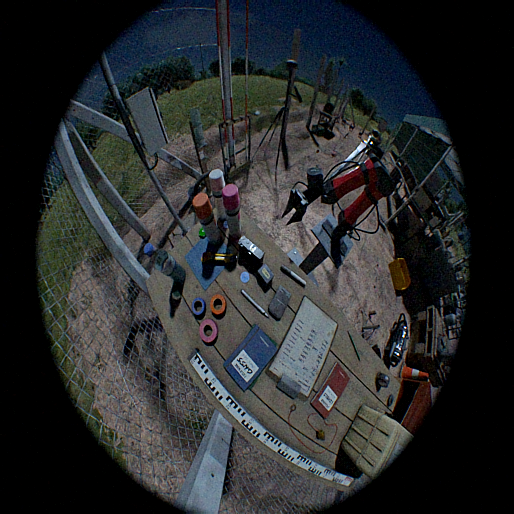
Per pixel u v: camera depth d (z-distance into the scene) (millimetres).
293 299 487
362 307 1178
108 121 398
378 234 1674
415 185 1060
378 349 765
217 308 463
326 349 398
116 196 803
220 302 473
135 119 353
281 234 1537
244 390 327
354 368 355
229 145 1771
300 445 238
